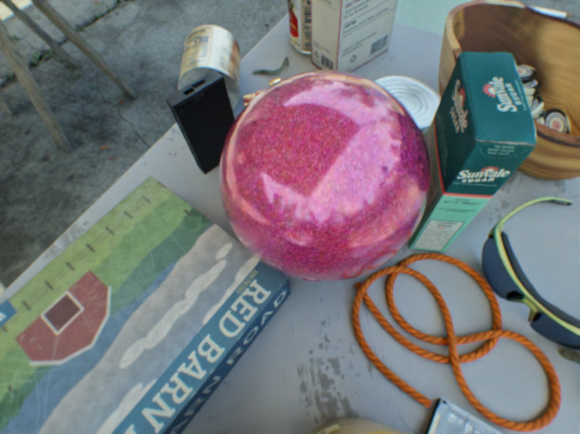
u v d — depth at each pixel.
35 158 1.466
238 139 0.245
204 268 0.315
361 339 0.315
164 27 1.893
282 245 0.238
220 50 0.437
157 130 1.501
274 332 0.330
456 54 0.362
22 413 0.264
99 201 0.423
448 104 0.270
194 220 0.341
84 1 2.089
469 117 0.224
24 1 2.137
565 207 0.376
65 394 0.269
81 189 1.365
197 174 0.433
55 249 0.392
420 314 0.330
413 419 0.287
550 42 0.392
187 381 0.268
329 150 0.212
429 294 0.338
